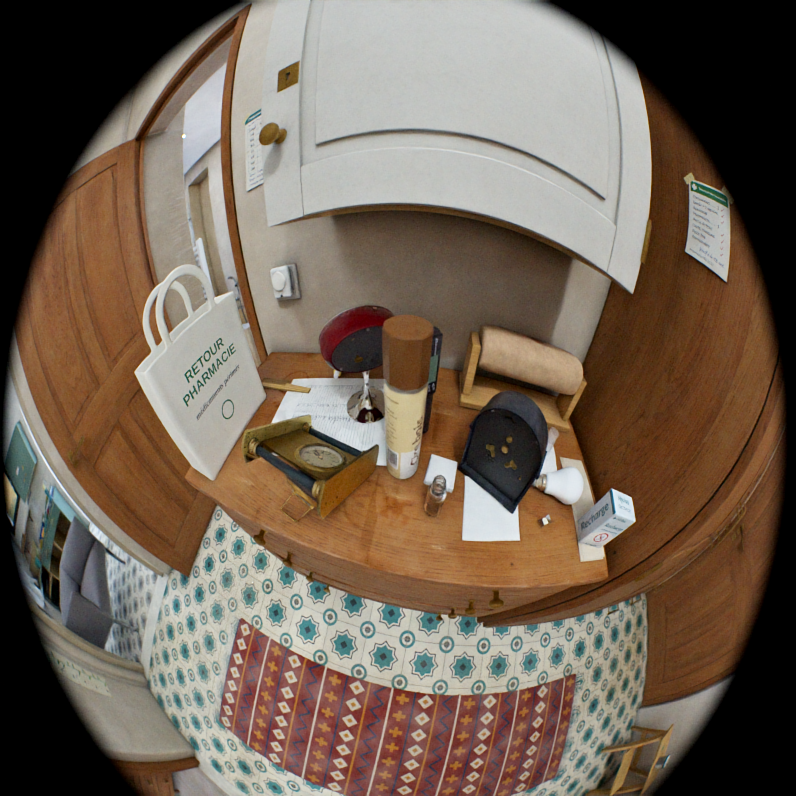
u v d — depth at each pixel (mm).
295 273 436
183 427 251
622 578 196
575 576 239
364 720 573
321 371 535
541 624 794
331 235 376
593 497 319
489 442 299
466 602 471
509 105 61
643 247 84
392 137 127
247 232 361
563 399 424
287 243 390
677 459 118
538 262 319
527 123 70
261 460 372
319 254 408
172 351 203
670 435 137
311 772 329
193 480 332
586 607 377
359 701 634
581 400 425
